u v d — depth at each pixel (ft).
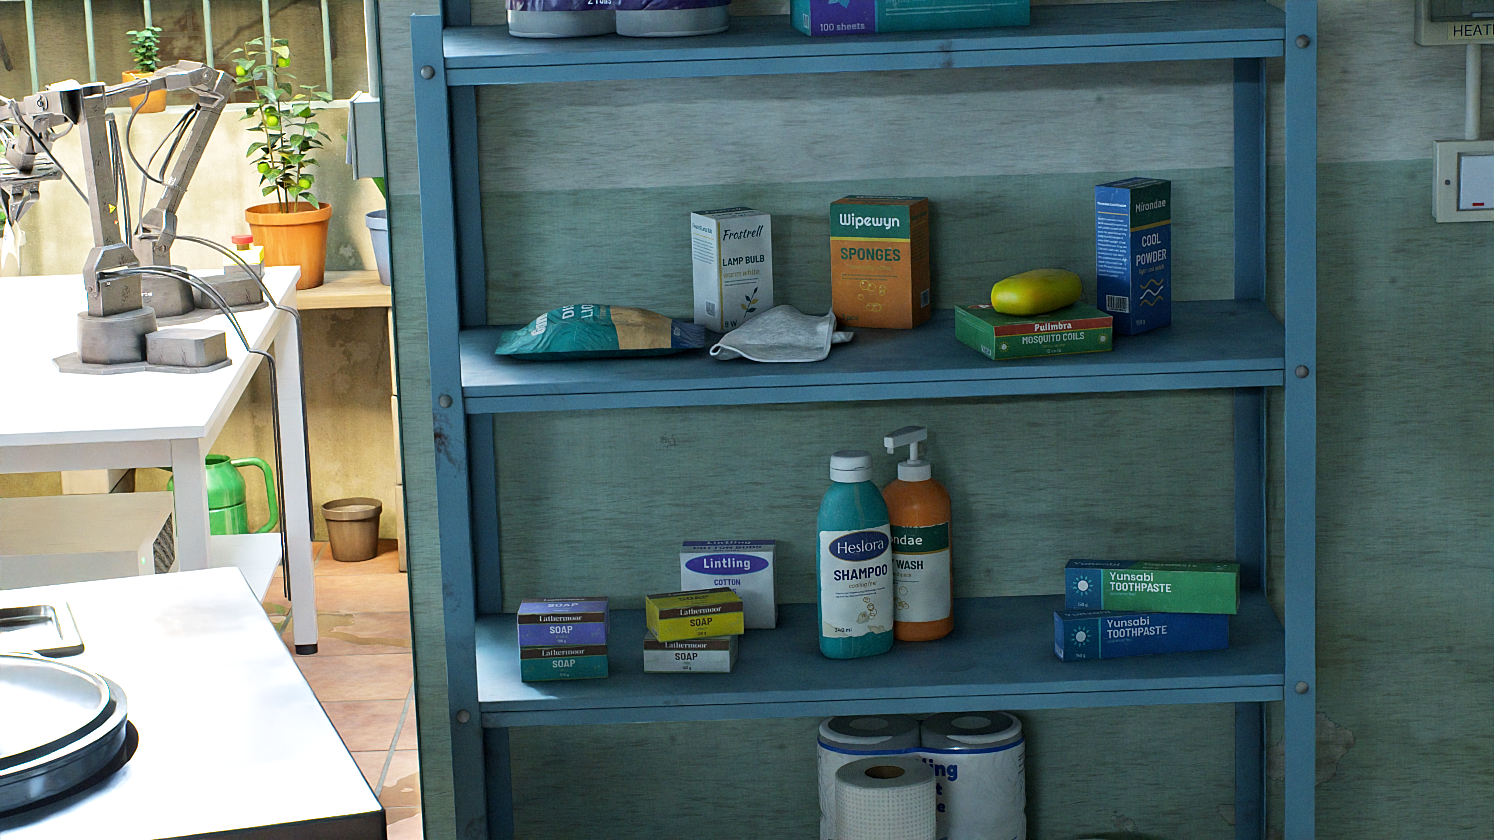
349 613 21.144
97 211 16.739
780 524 11.469
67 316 18.378
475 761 10.469
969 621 11.152
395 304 11.301
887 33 10.227
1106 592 10.688
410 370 11.350
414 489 11.441
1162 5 10.850
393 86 11.139
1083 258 11.267
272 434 22.892
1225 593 10.590
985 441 11.405
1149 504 11.454
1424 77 11.135
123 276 16.854
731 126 11.169
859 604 10.718
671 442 11.406
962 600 11.420
